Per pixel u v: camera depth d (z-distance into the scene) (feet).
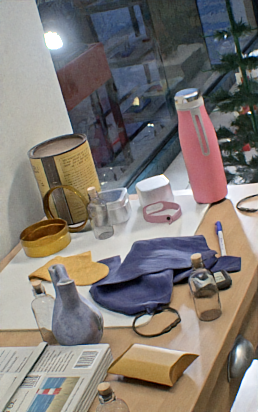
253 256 4.223
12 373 3.544
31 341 3.984
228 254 4.321
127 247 4.711
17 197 5.299
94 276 4.423
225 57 6.419
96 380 3.414
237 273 4.097
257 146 6.165
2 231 5.106
